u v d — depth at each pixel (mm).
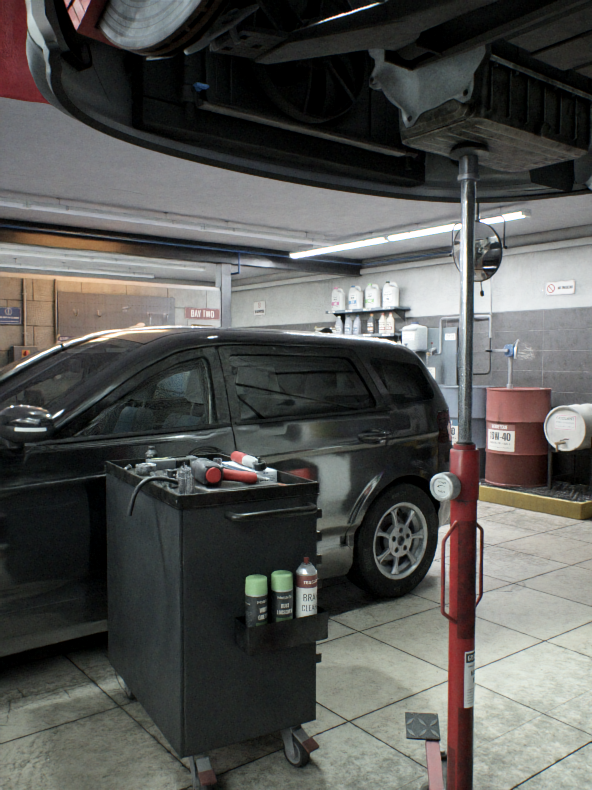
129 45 886
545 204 5667
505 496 6306
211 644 2100
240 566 2134
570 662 3065
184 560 2045
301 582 2166
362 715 2609
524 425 6393
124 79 1701
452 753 1653
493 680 2893
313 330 9672
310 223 6487
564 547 4925
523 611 3681
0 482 2566
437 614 3635
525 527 5503
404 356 4007
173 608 2089
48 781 2199
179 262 9171
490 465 6609
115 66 1685
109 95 1645
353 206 5754
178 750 2083
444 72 1429
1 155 4315
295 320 9991
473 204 1591
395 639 3312
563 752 2366
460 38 1067
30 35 1186
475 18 1044
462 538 1616
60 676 2923
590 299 6524
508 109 1449
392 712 2631
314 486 2245
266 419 3319
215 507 2085
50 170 4659
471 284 1600
